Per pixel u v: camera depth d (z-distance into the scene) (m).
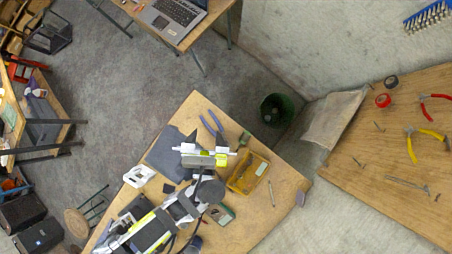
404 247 0.179
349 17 0.484
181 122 0.626
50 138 1.109
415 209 0.202
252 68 1.463
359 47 0.563
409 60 0.407
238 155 0.621
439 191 0.173
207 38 1.474
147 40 1.475
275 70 1.388
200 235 0.608
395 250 0.191
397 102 0.431
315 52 0.817
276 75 1.461
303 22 0.688
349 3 0.435
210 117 0.627
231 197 0.615
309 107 1.314
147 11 0.731
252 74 1.461
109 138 1.438
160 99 1.452
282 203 0.614
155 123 1.444
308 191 0.614
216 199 0.362
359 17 0.451
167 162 0.614
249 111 1.449
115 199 0.612
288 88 1.457
